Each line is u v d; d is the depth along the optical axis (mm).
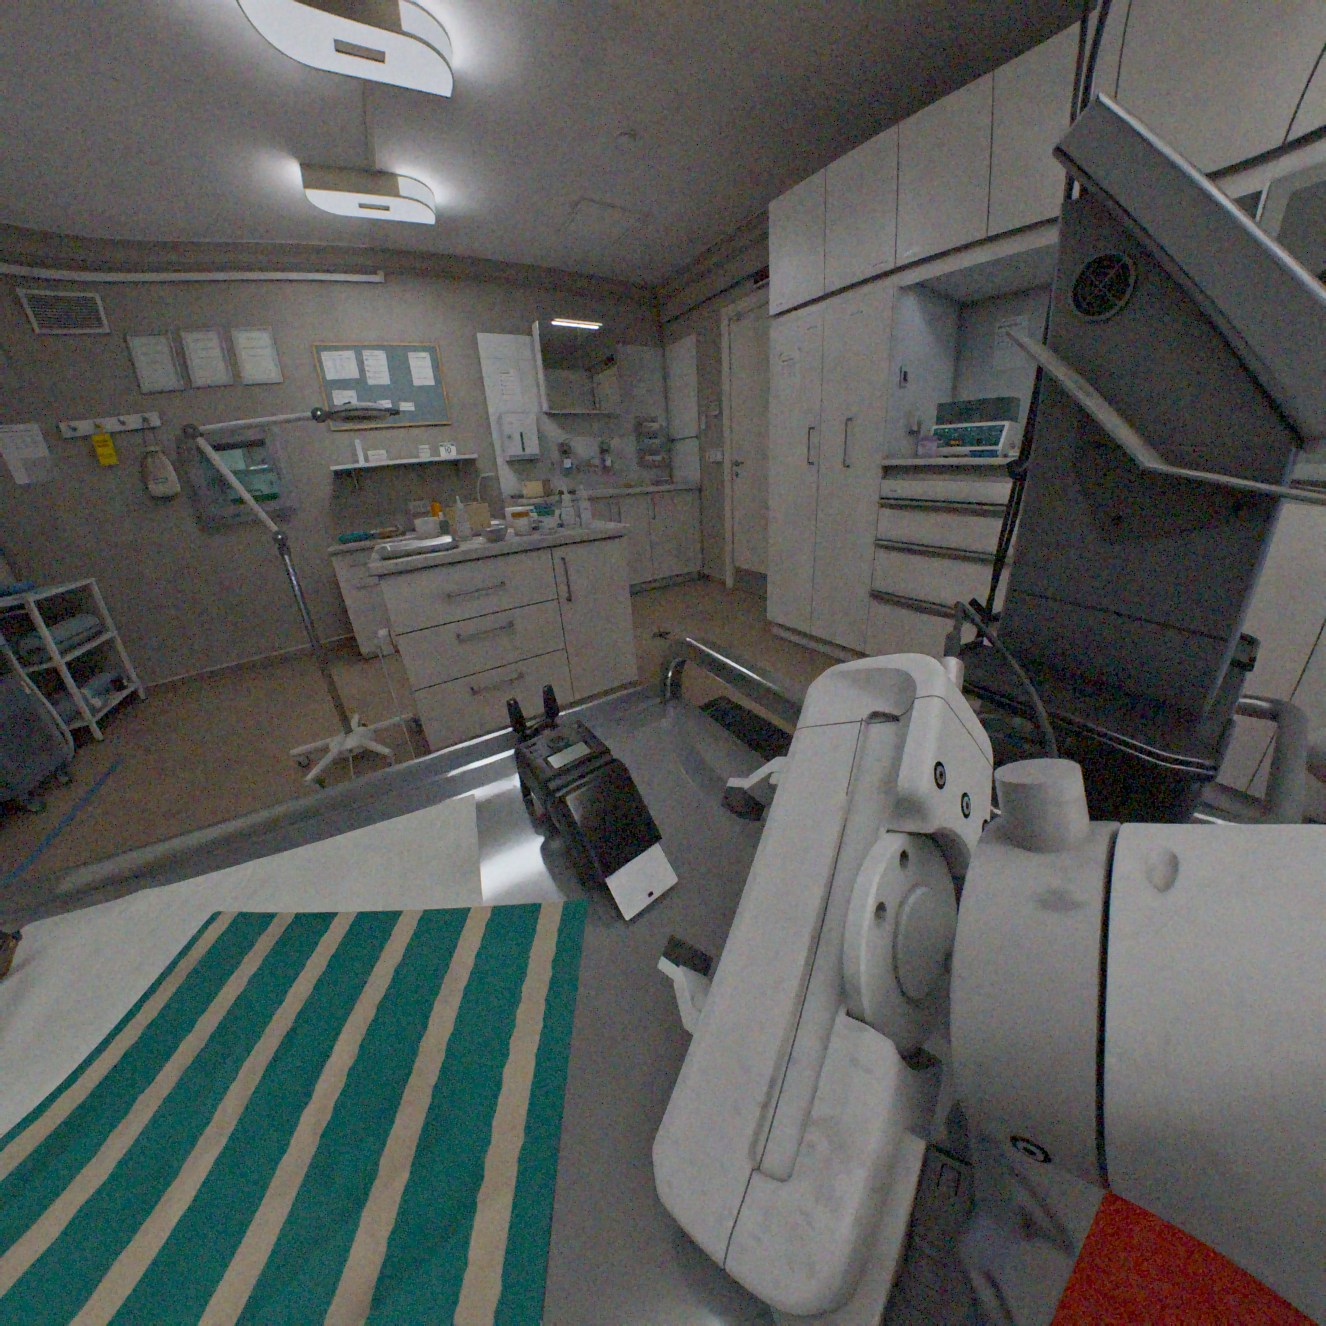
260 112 1334
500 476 3457
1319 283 184
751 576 3734
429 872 306
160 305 2006
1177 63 811
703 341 3488
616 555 1849
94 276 1791
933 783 127
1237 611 268
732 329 3186
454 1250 131
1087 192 287
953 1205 78
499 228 2531
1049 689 357
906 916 118
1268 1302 407
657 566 4001
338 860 316
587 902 281
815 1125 99
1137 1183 55
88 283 1794
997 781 97
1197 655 296
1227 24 747
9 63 1073
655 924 266
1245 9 728
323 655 1587
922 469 1762
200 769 1703
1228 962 53
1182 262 231
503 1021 213
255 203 1826
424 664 1517
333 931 259
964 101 1206
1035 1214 129
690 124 1794
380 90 1378
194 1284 115
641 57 1410
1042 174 1117
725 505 3761
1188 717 298
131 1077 168
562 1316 117
